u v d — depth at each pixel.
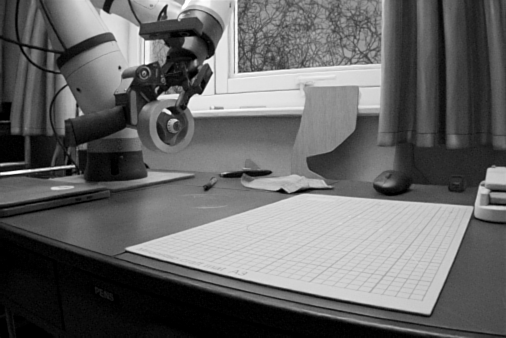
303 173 1.102
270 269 0.356
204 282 0.337
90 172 0.913
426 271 0.336
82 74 0.716
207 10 0.809
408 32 0.922
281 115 1.143
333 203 0.658
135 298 0.409
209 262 0.376
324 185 0.869
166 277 0.349
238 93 1.462
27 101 1.409
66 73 0.727
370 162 1.060
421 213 0.566
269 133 1.205
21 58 1.416
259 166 1.232
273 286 0.320
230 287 0.324
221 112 1.242
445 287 0.305
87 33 0.712
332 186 0.818
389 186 0.735
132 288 0.412
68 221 0.545
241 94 1.419
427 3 0.792
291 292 0.312
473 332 0.231
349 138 1.084
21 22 1.892
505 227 0.477
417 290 0.296
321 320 0.274
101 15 1.555
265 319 0.298
